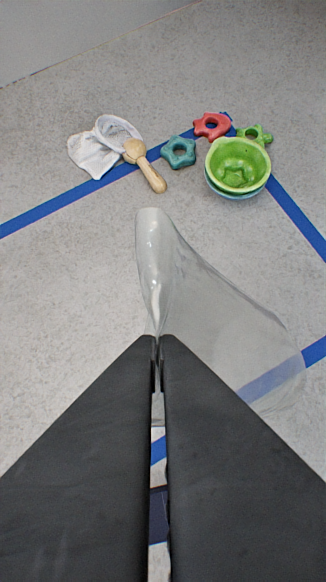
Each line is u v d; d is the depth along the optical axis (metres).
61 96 0.808
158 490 0.535
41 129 0.782
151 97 0.804
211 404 0.087
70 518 0.053
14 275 0.682
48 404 0.611
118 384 0.098
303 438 0.590
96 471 0.063
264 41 0.849
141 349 0.126
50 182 0.742
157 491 0.530
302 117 0.782
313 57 0.832
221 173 0.702
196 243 0.696
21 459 0.067
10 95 0.811
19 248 0.698
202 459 0.066
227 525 0.051
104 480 0.061
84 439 0.073
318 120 0.779
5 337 0.647
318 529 0.051
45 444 0.071
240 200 0.723
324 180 0.734
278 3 0.885
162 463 0.582
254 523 0.052
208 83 0.814
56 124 0.785
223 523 0.052
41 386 0.620
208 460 0.066
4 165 0.756
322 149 0.757
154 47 0.848
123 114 0.791
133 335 0.644
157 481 0.574
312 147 0.758
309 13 0.874
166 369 0.110
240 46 0.845
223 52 0.840
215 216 0.713
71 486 0.059
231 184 0.703
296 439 0.589
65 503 0.056
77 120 0.788
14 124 0.787
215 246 0.694
